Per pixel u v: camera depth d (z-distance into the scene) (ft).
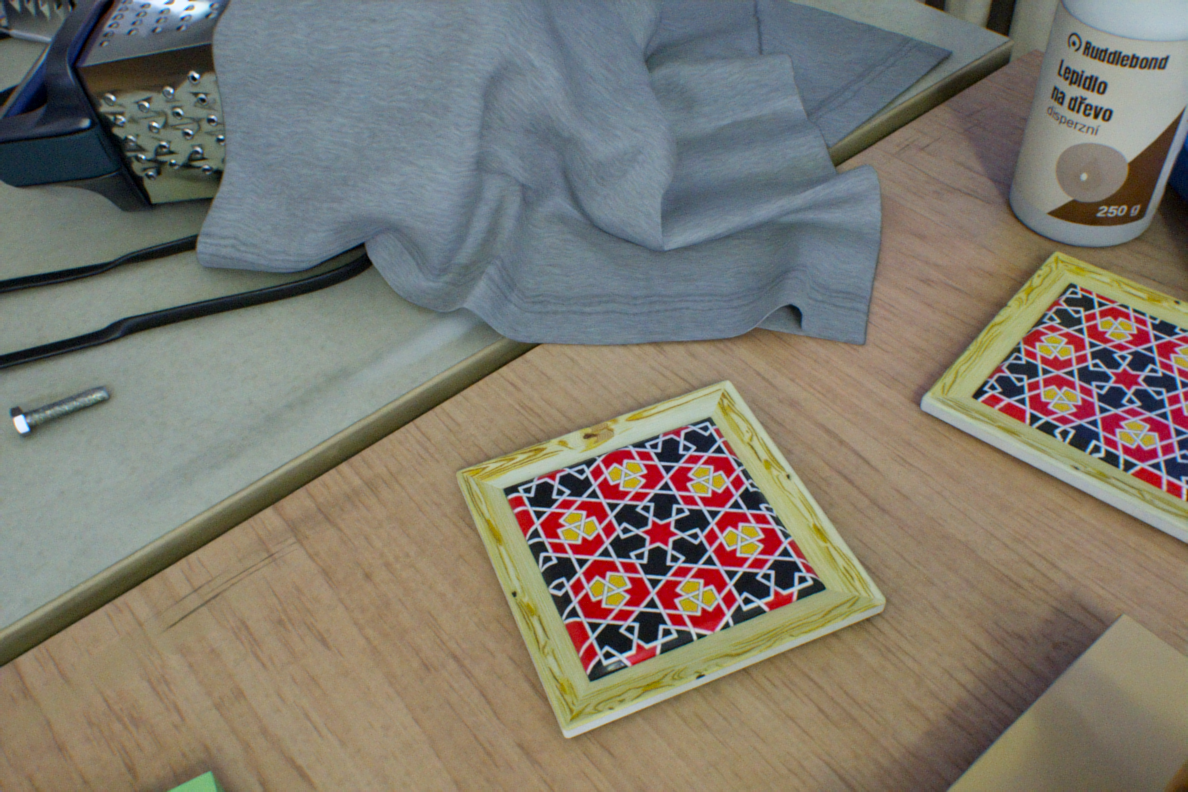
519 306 1.366
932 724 0.960
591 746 0.965
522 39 1.263
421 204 1.308
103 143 1.447
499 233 1.347
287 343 1.362
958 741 0.948
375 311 1.394
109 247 1.525
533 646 1.010
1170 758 0.865
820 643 1.023
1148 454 1.123
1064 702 0.904
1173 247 1.386
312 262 1.403
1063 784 0.856
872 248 1.403
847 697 0.983
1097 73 1.234
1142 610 1.026
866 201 1.435
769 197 1.412
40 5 1.889
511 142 1.337
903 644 1.017
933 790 0.919
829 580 1.049
